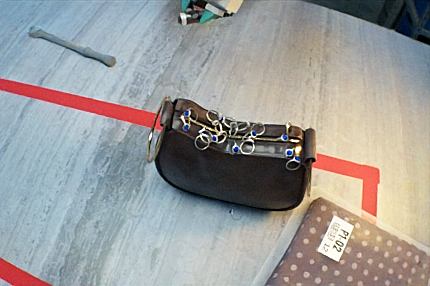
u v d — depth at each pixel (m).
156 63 0.719
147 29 0.783
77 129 0.610
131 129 0.619
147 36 0.768
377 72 0.771
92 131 0.610
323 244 0.489
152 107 0.651
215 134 0.444
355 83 0.738
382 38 0.860
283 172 0.438
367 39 0.845
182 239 0.514
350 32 0.853
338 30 0.850
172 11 0.831
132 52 0.734
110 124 0.622
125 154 0.589
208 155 0.444
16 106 0.630
